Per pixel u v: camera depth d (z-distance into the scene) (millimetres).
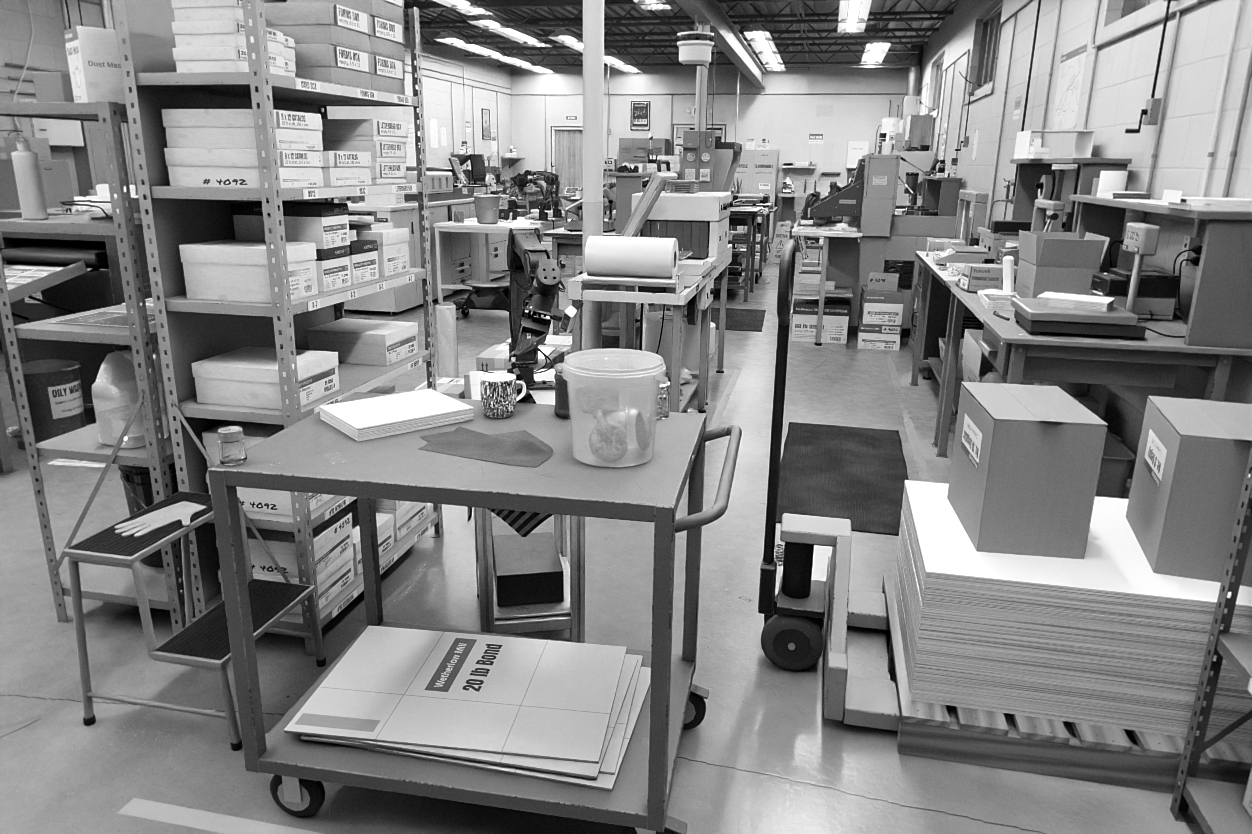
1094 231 4098
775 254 12730
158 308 2409
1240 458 2025
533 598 2628
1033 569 2164
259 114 2192
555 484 1648
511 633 2757
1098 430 2129
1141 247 2852
